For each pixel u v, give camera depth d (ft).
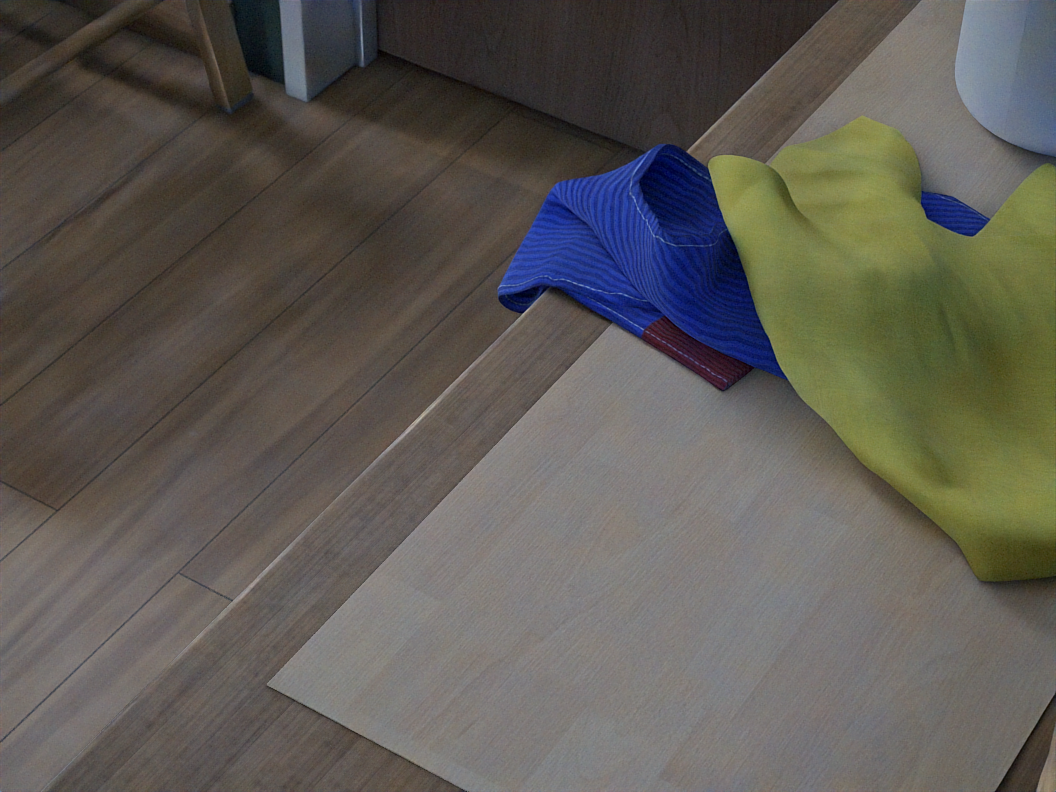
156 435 6.978
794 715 2.379
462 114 8.269
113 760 2.325
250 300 7.466
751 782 2.313
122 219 7.777
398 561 2.536
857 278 2.747
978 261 2.863
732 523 2.588
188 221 7.774
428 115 8.261
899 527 2.587
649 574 2.527
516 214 7.831
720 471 2.651
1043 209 2.962
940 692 2.406
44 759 6.039
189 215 7.799
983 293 2.797
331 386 7.157
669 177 3.050
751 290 2.775
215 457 6.909
